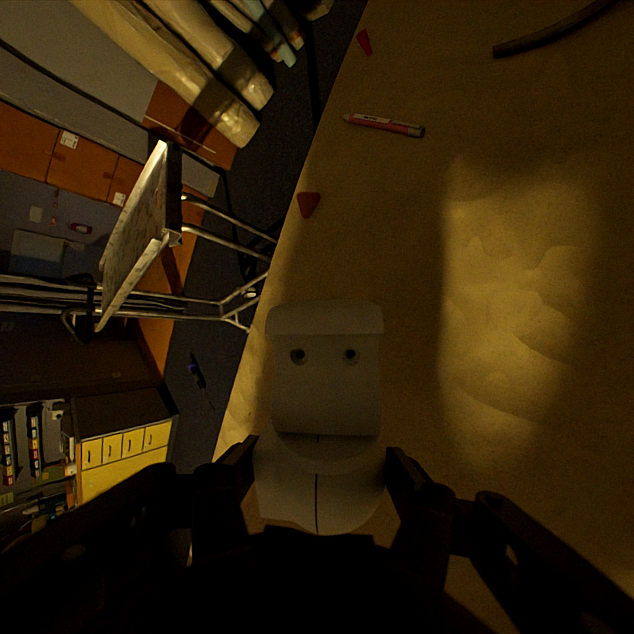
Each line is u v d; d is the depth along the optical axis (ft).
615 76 0.423
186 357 7.199
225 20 5.213
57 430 5.729
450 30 0.684
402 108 0.793
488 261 0.609
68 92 3.581
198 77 4.457
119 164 5.136
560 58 0.488
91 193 4.919
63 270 13.140
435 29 0.719
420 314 0.712
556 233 0.512
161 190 1.633
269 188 5.412
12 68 2.949
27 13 2.960
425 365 0.690
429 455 0.654
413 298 0.729
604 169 0.441
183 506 0.223
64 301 4.984
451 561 0.569
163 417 6.796
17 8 2.900
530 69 0.536
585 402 0.450
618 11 0.429
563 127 0.494
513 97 0.570
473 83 0.641
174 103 5.185
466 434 0.603
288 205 4.949
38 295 4.356
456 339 0.645
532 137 0.544
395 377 0.741
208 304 6.607
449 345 0.655
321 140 1.024
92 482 5.270
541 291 0.529
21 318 8.027
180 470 7.039
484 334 0.603
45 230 12.028
